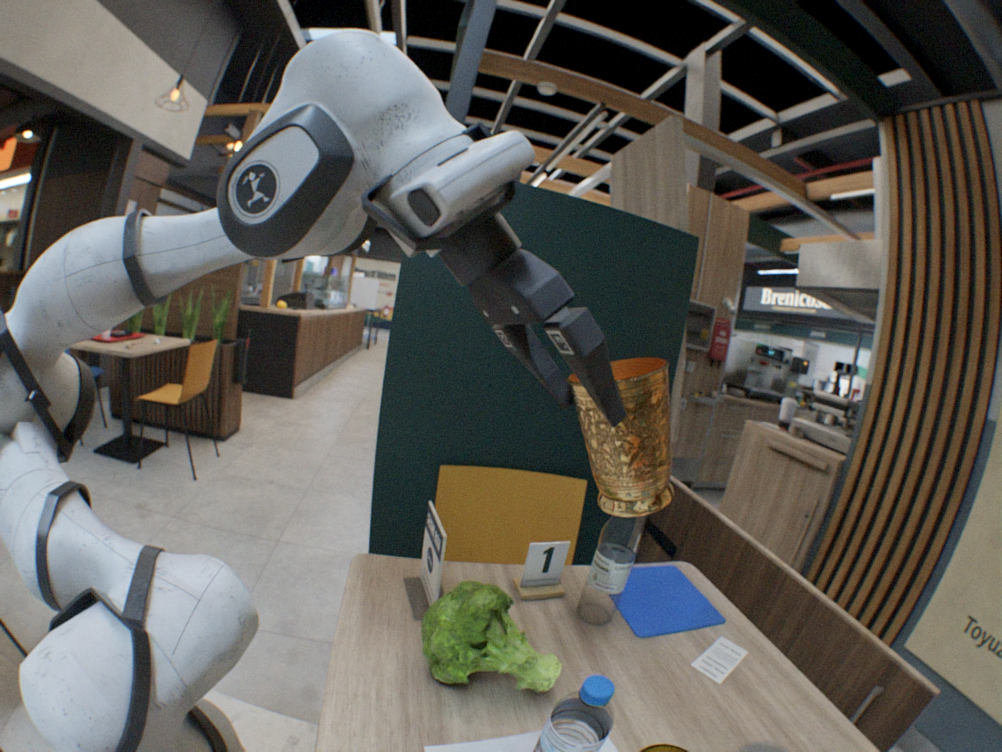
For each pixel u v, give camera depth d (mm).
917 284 1060
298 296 4286
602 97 2034
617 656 511
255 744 368
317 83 199
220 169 5372
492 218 261
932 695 245
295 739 405
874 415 1278
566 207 956
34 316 205
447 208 194
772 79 3037
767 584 689
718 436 3362
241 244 231
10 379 193
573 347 247
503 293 264
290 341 3902
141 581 206
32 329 210
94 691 114
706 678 461
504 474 1054
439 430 1013
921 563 907
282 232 226
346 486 2440
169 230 286
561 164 3308
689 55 3066
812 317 7495
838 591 1262
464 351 985
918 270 1049
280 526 1823
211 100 3060
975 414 787
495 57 1877
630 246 1006
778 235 3857
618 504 336
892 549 1060
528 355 348
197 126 3034
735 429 3389
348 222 287
